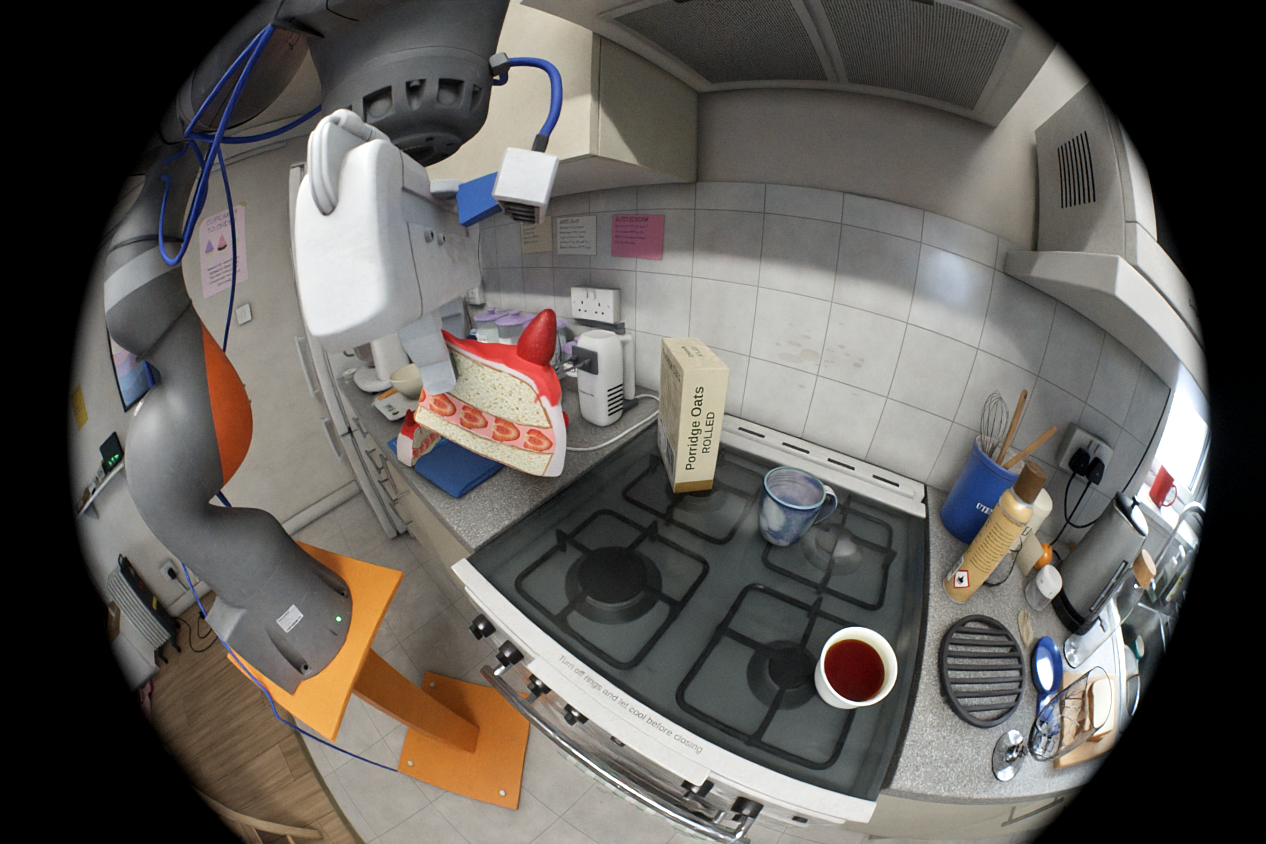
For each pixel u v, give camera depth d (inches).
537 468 8.77
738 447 27.08
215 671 17.96
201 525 6.54
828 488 17.71
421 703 22.42
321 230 2.64
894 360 20.93
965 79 5.35
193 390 6.11
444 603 49.14
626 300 33.15
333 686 10.89
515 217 6.84
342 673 11.83
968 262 14.48
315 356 37.76
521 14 11.38
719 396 19.32
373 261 3.06
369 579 17.99
